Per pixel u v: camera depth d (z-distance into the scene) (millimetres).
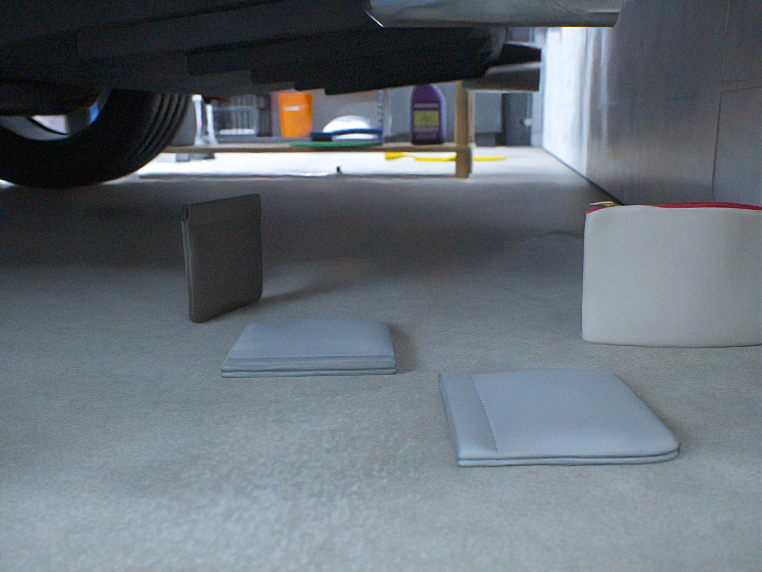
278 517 293
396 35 755
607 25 436
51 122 3208
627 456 334
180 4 568
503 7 423
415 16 439
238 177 2062
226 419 391
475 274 756
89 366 480
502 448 336
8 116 1754
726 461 337
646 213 477
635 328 503
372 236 1017
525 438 341
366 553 268
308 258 856
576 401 379
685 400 411
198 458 346
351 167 2604
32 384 448
